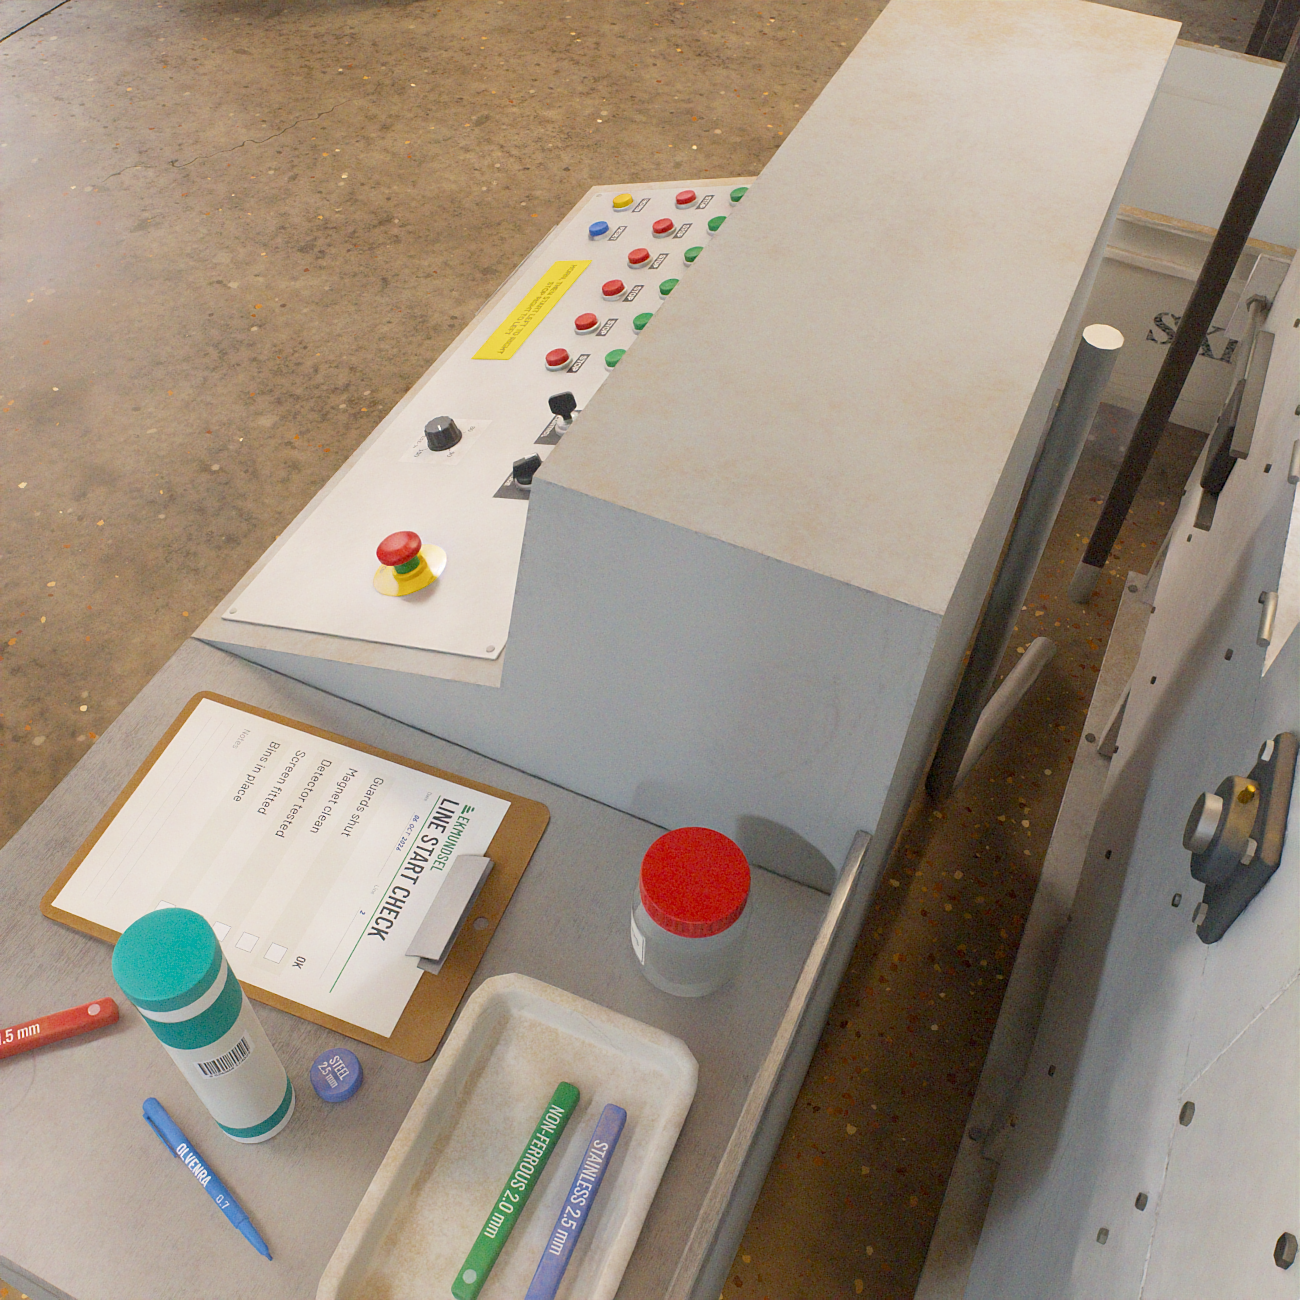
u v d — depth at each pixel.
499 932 0.958
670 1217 0.833
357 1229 0.795
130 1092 0.875
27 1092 0.873
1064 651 2.315
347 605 1.100
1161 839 1.272
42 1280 0.799
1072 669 2.289
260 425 2.646
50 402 2.677
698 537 0.760
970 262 0.936
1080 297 1.121
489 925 0.958
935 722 1.597
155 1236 0.817
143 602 2.337
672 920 0.850
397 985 0.925
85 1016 0.891
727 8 3.885
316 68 3.595
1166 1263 0.755
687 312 0.890
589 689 0.926
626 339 1.300
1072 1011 1.418
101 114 3.416
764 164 3.325
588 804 1.030
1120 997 1.185
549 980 0.935
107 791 1.027
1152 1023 1.020
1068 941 1.646
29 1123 0.860
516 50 3.685
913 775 1.464
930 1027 1.862
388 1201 0.816
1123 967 1.223
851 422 0.821
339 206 3.159
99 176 3.224
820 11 3.888
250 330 2.843
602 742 0.970
